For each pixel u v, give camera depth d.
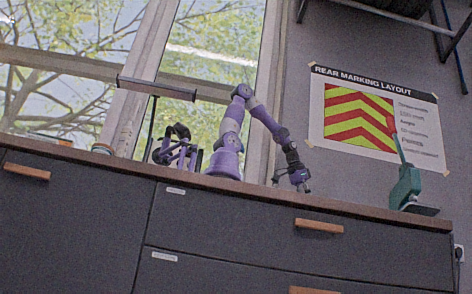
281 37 2.706
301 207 1.323
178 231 1.220
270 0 2.925
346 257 1.260
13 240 1.122
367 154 2.164
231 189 1.293
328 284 1.210
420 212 1.444
